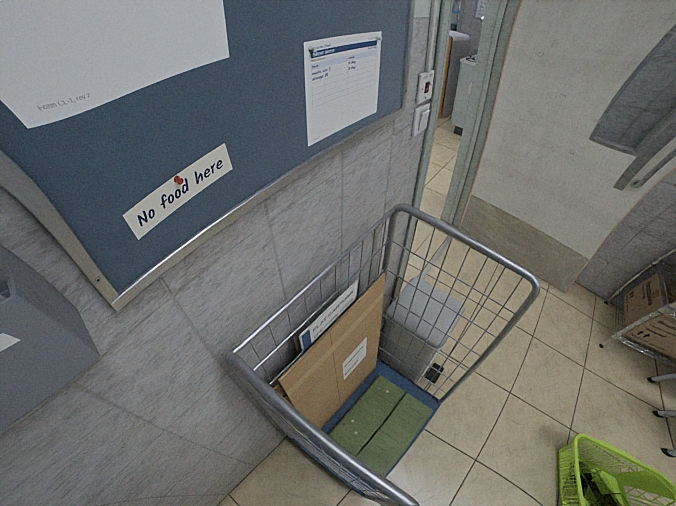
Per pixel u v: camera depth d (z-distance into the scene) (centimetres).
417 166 97.9
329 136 52.1
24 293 18.8
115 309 32.4
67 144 20.9
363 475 38.3
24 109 17.9
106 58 20.1
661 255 138.9
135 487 54.0
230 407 73.8
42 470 34.6
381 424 123.0
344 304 85.1
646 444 118.3
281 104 40.1
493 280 192.7
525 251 189.8
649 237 138.1
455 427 132.2
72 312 26.7
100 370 35.8
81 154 22.3
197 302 47.9
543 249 178.5
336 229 74.3
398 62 56.7
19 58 16.9
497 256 66.7
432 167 281.4
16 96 17.4
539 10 105.2
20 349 19.3
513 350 158.2
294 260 66.0
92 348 25.2
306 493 113.3
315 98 44.4
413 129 80.9
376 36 46.8
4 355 18.7
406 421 120.4
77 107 20.2
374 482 37.5
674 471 112.6
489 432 128.2
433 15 58.7
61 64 18.3
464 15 437.4
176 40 23.9
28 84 17.6
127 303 36.2
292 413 44.9
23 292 18.7
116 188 27.1
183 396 55.3
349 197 71.9
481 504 105.6
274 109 39.6
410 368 129.2
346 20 39.8
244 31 29.2
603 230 140.6
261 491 113.0
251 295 59.4
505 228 191.7
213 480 89.1
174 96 27.4
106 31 19.3
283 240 59.5
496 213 190.3
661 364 143.8
